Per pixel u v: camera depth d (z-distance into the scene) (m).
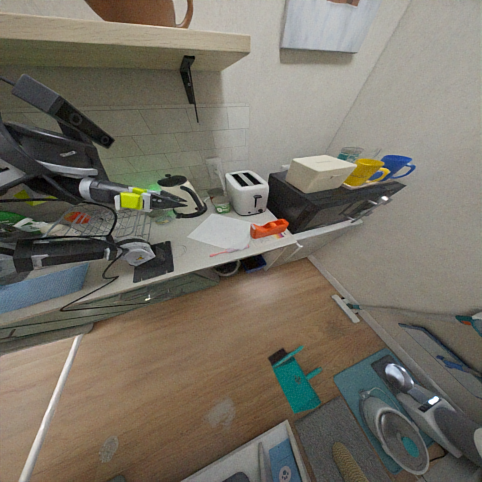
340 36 0.375
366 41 0.410
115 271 0.432
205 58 0.269
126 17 0.215
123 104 0.377
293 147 0.667
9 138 0.129
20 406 0.710
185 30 0.208
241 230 0.561
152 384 0.758
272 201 0.648
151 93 0.375
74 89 0.332
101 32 0.190
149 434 0.643
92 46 0.204
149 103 0.390
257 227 0.472
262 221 0.603
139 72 0.338
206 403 0.707
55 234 0.494
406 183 0.509
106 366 0.814
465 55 0.330
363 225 0.721
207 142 0.525
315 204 0.396
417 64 0.394
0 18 0.165
